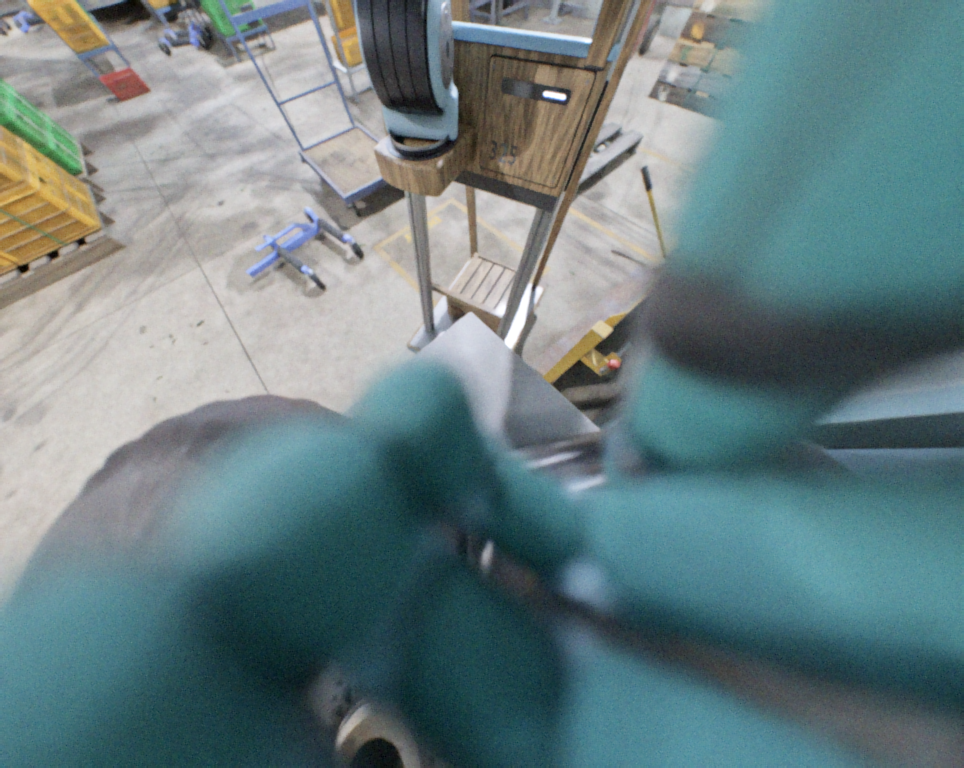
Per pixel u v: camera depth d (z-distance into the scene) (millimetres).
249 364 1375
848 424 302
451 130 392
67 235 1663
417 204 658
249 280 1634
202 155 2305
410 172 405
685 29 1913
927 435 257
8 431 1286
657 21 2408
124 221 1962
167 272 1704
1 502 1143
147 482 103
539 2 3363
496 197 1839
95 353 1459
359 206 1884
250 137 2393
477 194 1865
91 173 2275
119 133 2566
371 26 288
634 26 421
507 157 434
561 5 3050
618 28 280
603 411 1107
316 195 1968
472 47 356
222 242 1800
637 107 2230
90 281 1707
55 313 1604
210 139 2418
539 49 324
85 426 1275
